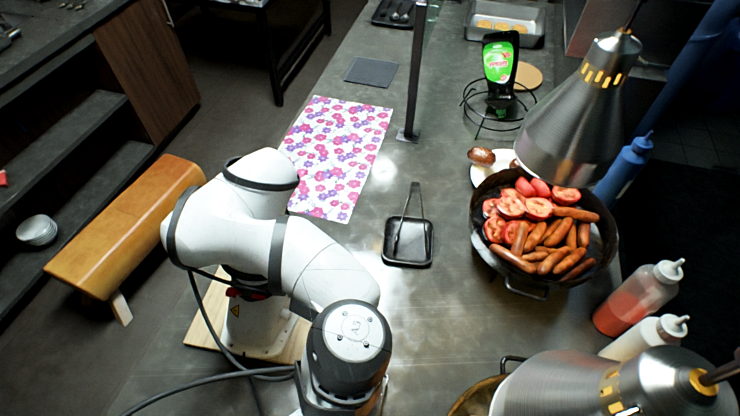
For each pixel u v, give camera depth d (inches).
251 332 32.20
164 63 93.73
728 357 68.60
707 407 10.89
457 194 45.16
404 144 50.43
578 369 15.23
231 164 27.48
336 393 17.23
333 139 51.04
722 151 101.23
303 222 24.45
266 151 27.37
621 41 22.93
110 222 70.03
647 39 36.17
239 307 32.37
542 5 74.06
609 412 12.91
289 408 31.35
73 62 79.84
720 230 85.35
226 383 32.54
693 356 11.94
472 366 33.29
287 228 23.61
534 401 15.93
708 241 83.64
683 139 104.13
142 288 77.88
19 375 67.73
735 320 72.75
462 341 34.61
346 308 18.66
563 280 33.18
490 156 44.33
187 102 104.58
